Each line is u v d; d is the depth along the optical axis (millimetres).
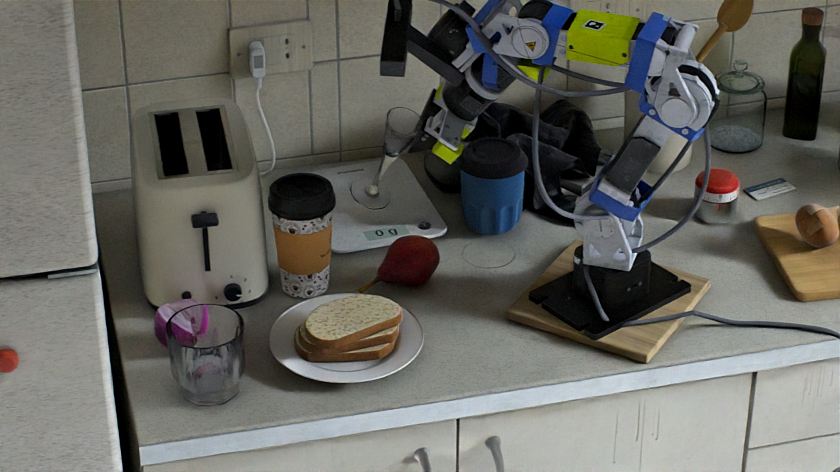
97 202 2793
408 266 2571
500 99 2908
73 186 2086
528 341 2505
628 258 2487
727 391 2543
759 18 2946
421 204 2755
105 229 2731
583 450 2534
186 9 2702
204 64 2754
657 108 2361
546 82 2913
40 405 2225
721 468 2614
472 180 2657
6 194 2070
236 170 2493
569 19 2383
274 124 2834
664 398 2522
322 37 2779
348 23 2777
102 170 2803
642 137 2399
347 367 2449
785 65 3004
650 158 2409
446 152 2442
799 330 2526
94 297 2167
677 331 2524
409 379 2436
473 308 2568
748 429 2597
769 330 2526
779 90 3026
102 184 2815
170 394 2407
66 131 2049
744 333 2521
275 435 2369
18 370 2192
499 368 2456
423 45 2415
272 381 2431
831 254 2651
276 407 2386
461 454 2485
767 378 2549
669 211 2775
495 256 2675
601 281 2510
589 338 2490
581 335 2495
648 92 2354
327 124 2857
